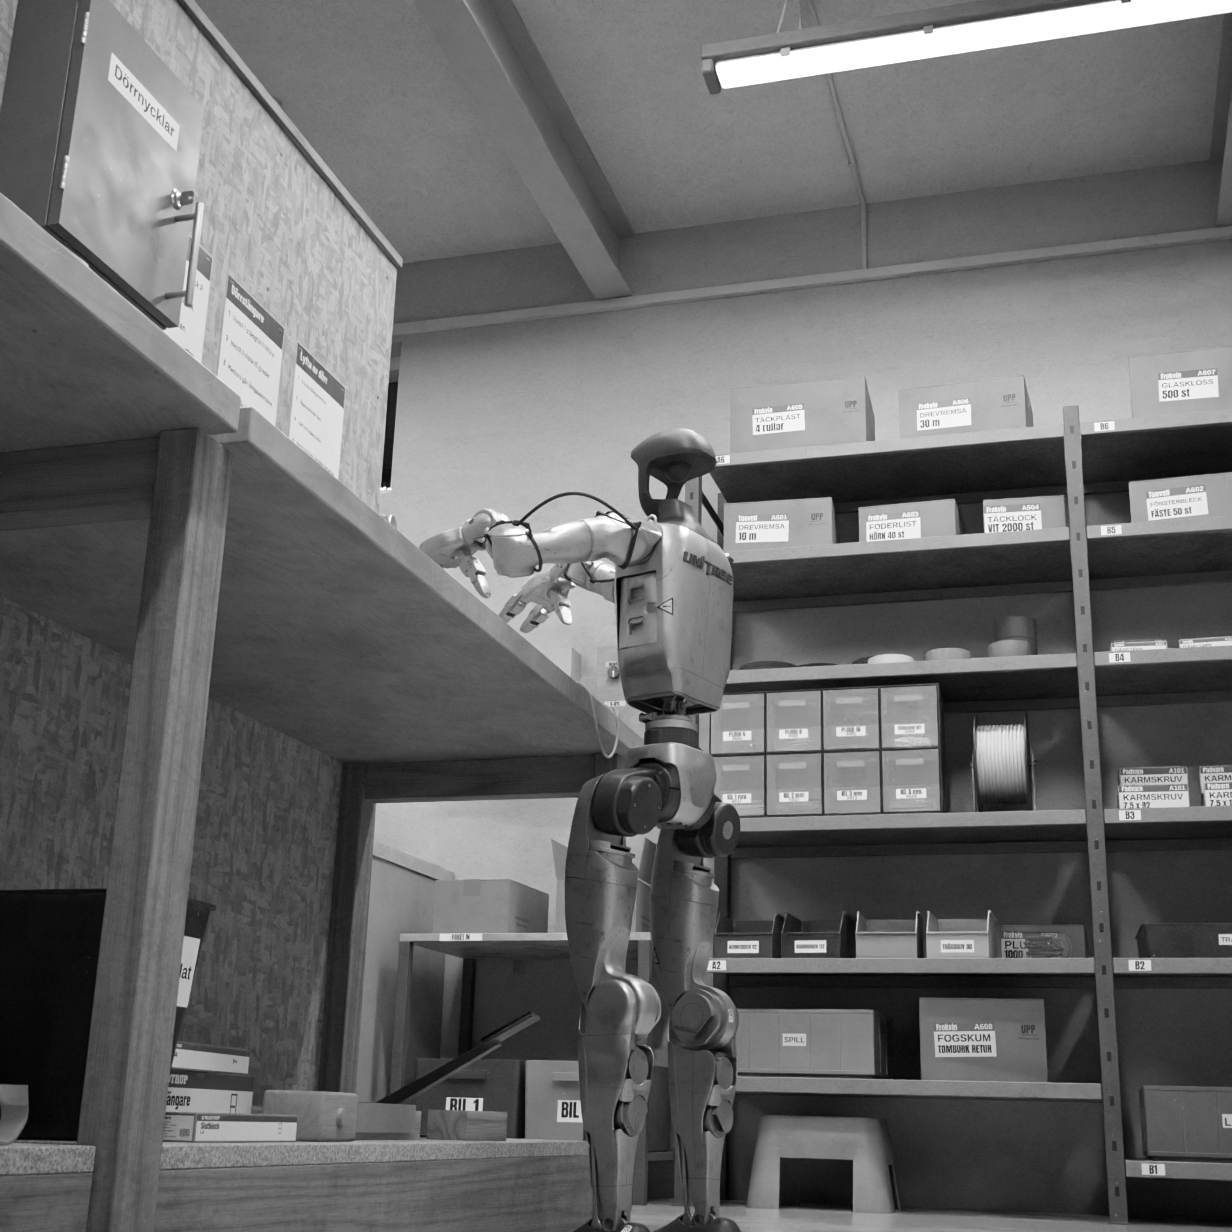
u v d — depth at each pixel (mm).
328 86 4625
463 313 5443
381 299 3421
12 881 2147
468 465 5269
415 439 5354
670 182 5049
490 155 4934
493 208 5221
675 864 2641
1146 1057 4195
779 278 5146
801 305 5097
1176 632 4483
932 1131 4289
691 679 2575
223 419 1591
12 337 1430
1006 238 4966
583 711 2679
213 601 1611
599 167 4971
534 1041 4660
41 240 1322
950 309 4951
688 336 5178
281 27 4379
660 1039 4560
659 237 5314
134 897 1473
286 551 1954
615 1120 2320
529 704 2641
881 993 4428
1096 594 4576
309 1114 1933
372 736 2894
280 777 2875
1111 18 3783
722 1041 2542
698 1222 2485
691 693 2572
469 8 3928
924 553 4402
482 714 2715
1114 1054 3804
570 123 4744
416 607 2155
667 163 4950
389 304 3460
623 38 4385
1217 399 4228
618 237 5348
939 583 4640
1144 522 4144
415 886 4612
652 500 2715
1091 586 4560
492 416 5297
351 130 4828
